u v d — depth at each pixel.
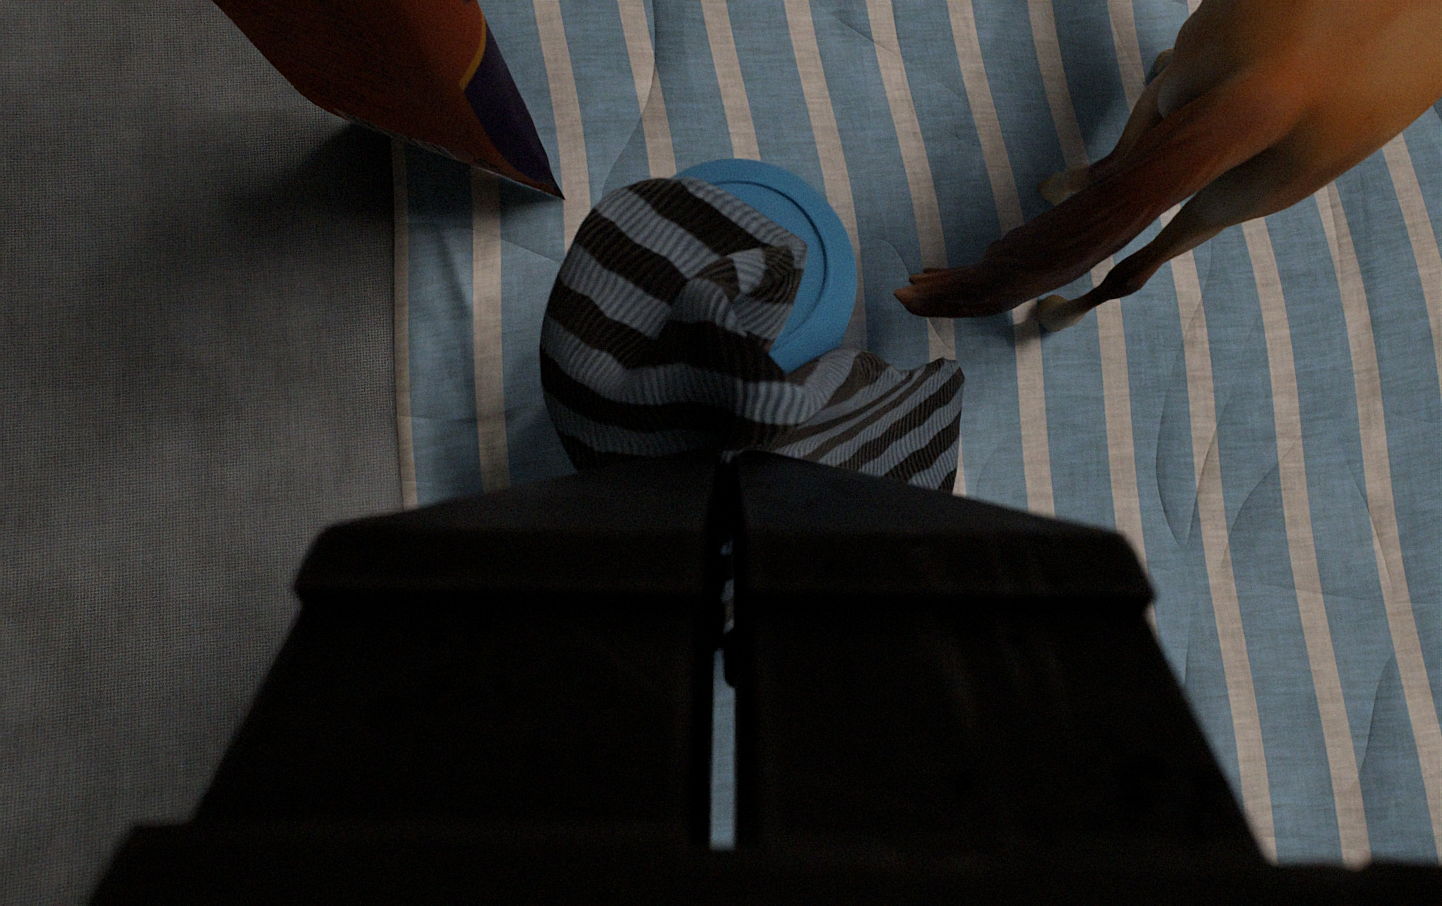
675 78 0.262
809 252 0.152
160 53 0.253
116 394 0.238
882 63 0.267
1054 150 0.267
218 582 0.232
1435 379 0.265
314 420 0.240
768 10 0.267
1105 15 0.275
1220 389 0.260
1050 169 0.266
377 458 0.240
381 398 0.243
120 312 0.241
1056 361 0.257
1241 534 0.254
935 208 0.262
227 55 0.254
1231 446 0.257
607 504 0.061
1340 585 0.253
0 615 0.228
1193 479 0.255
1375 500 0.258
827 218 0.154
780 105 0.263
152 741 0.226
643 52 0.262
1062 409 0.255
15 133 0.246
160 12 0.255
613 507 0.059
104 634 0.229
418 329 0.245
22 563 0.230
